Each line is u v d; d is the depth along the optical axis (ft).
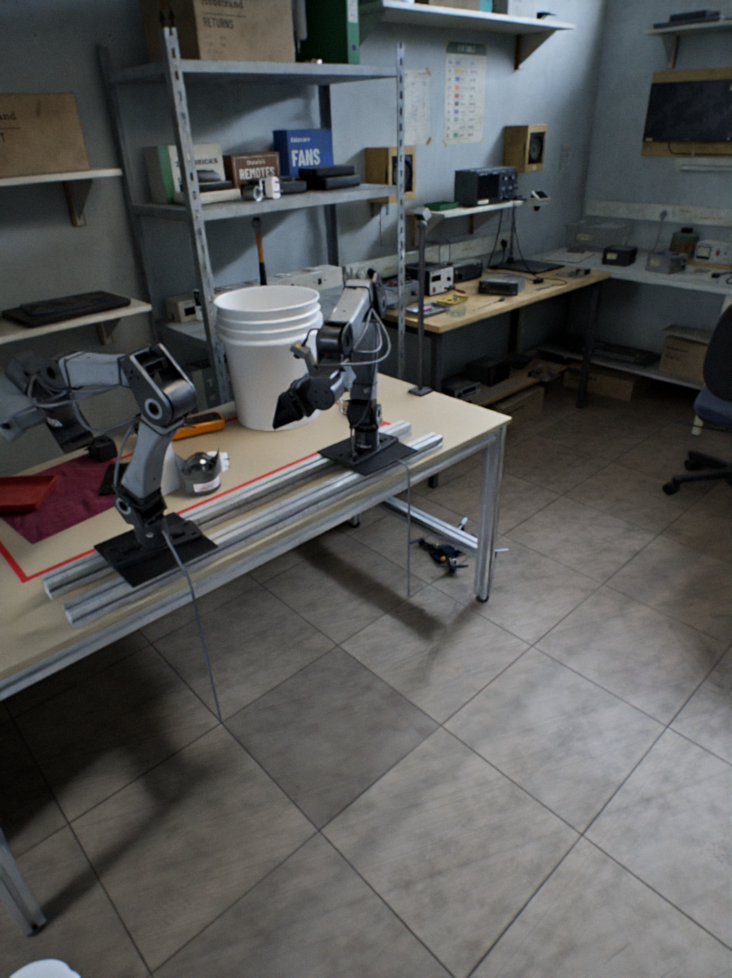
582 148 12.509
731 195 11.169
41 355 7.009
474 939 4.334
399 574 7.915
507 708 6.054
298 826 5.098
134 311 6.593
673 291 12.520
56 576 4.059
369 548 8.434
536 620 7.100
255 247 8.354
